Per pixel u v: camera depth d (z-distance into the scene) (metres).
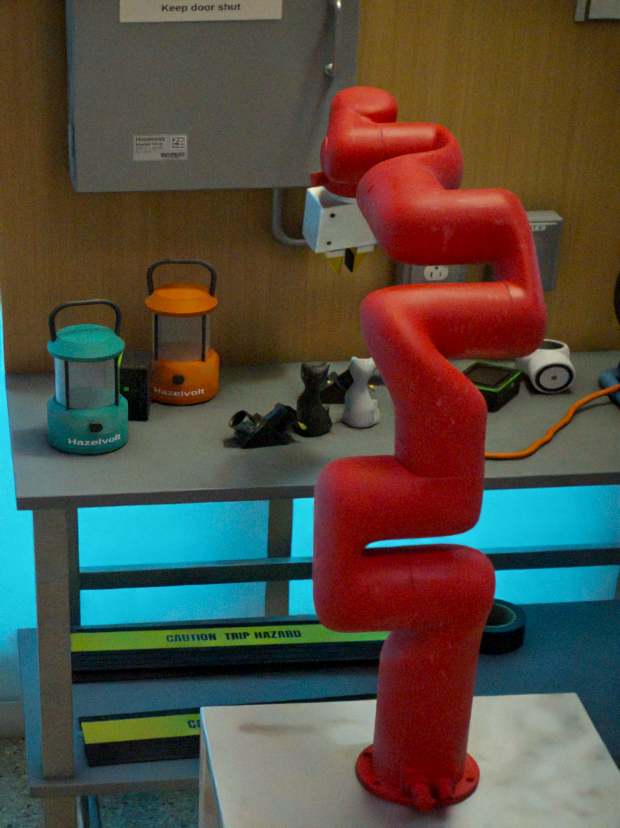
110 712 2.619
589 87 2.456
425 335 1.669
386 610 1.710
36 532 2.256
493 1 2.382
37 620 2.325
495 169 2.505
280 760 1.905
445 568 1.717
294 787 1.859
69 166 2.439
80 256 2.514
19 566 2.879
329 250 2.142
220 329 2.593
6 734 3.041
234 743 1.935
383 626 1.727
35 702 2.645
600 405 2.472
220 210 2.498
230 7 2.237
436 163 1.857
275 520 2.876
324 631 2.770
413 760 1.815
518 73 2.436
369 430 2.396
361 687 2.680
